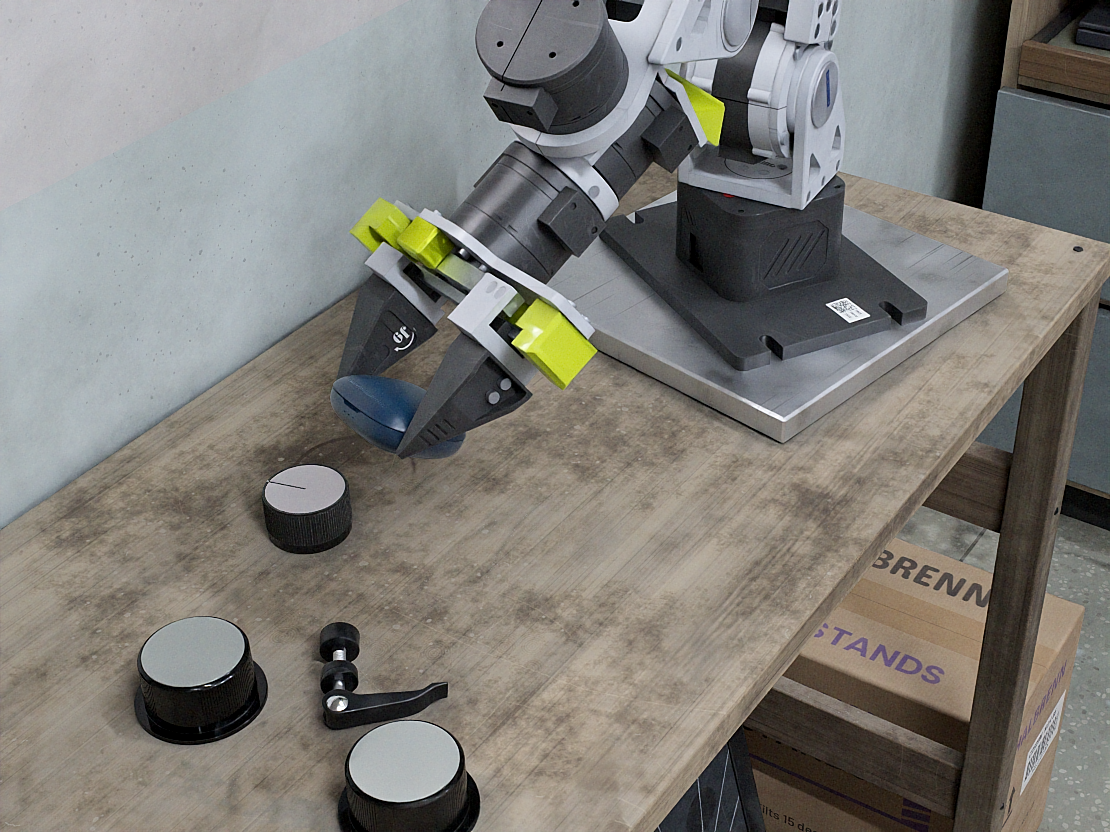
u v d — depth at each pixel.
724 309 0.998
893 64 1.711
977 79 1.931
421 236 0.793
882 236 1.082
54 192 0.853
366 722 0.764
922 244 1.073
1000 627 1.270
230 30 0.921
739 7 0.805
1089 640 1.901
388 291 0.820
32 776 0.745
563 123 0.747
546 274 0.790
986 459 1.211
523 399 0.763
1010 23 1.776
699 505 0.890
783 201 0.975
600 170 0.781
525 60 0.720
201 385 0.991
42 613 0.832
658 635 0.810
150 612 0.831
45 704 0.781
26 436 0.889
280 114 0.975
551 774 0.739
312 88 0.991
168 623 0.824
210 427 0.957
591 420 0.955
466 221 0.779
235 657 0.761
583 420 0.955
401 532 0.877
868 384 0.974
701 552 0.859
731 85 0.932
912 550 1.598
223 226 0.964
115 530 0.883
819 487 0.901
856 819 1.554
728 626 0.814
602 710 0.770
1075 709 1.815
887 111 1.737
